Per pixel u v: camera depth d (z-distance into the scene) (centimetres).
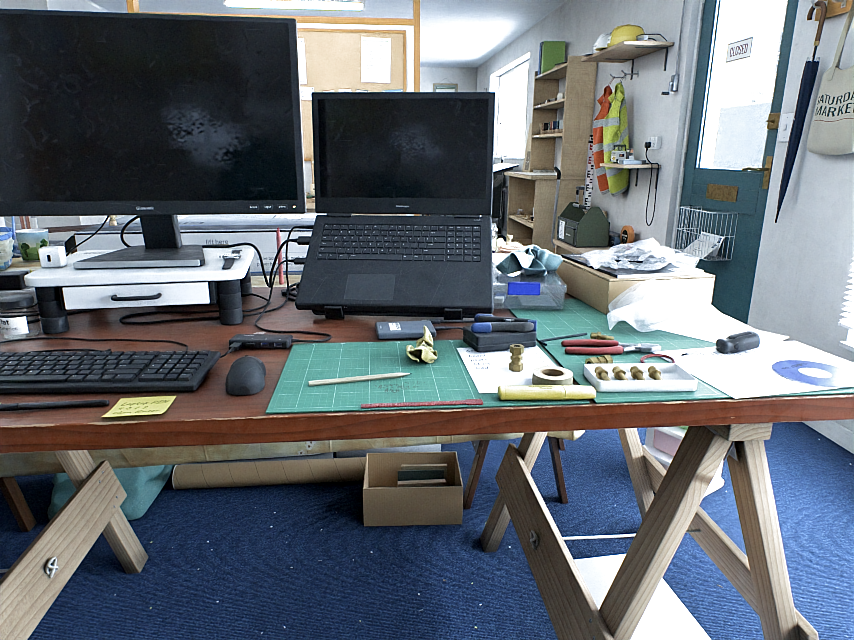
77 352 105.0
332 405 82.9
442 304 123.2
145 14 115.1
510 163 760.7
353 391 87.8
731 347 103.6
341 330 118.5
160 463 168.0
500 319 109.4
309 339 112.8
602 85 460.7
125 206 124.0
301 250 173.7
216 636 140.4
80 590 154.8
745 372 95.6
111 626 143.2
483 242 133.9
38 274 113.1
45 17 113.0
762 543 101.3
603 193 437.4
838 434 233.5
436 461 200.7
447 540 175.3
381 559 167.1
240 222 186.3
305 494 198.4
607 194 455.8
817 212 243.4
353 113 135.3
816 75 238.8
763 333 116.4
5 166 118.9
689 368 97.3
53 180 120.8
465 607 149.6
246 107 122.1
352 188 139.0
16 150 118.4
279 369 97.3
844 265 230.2
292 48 120.3
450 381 91.8
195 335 114.9
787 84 259.1
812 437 239.6
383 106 134.6
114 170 121.9
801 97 241.7
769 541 101.1
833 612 148.5
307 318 126.8
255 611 148.0
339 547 172.0
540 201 492.3
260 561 166.0
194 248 135.4
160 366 92.1
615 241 409.0
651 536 101.9
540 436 161.5
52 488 201.3
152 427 79.0
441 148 135.8
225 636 140.4
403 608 149.2
